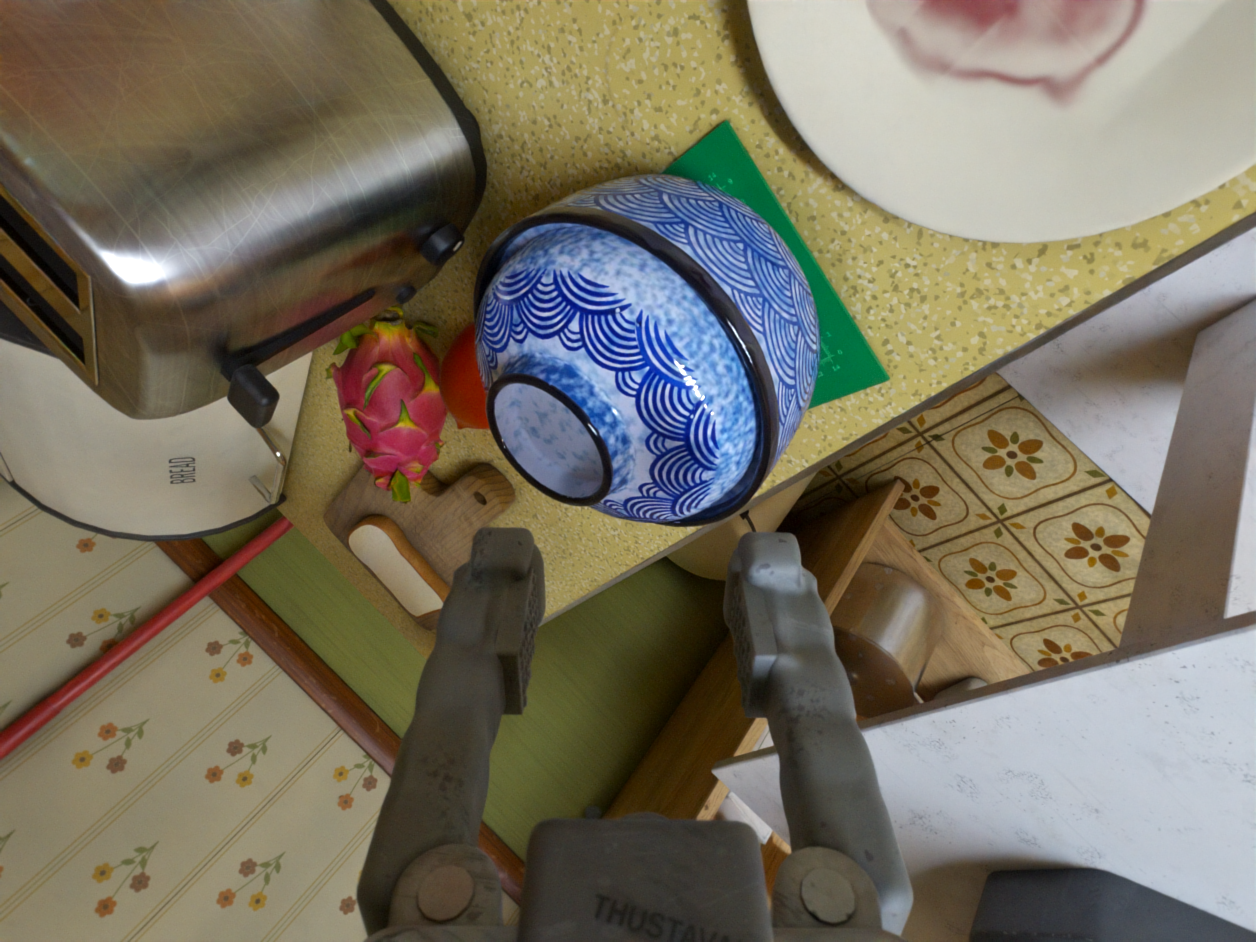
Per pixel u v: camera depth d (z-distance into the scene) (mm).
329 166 338
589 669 1422
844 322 343
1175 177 232
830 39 270
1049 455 1346
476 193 408
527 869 102
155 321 304
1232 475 781
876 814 147
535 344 280
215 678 1139
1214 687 359
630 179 298
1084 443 1283
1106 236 268
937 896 613
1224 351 990
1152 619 713
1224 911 441
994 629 1653
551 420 299
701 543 1398
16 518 1100
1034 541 1466
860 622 1447
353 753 1186
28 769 1004
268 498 772
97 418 603
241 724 1132
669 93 329
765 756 641
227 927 1037
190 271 302
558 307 270
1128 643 715
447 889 130
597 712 1397
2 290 376
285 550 1252
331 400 690
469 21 366
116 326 314
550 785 1308
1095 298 281
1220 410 891
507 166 406
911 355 337
